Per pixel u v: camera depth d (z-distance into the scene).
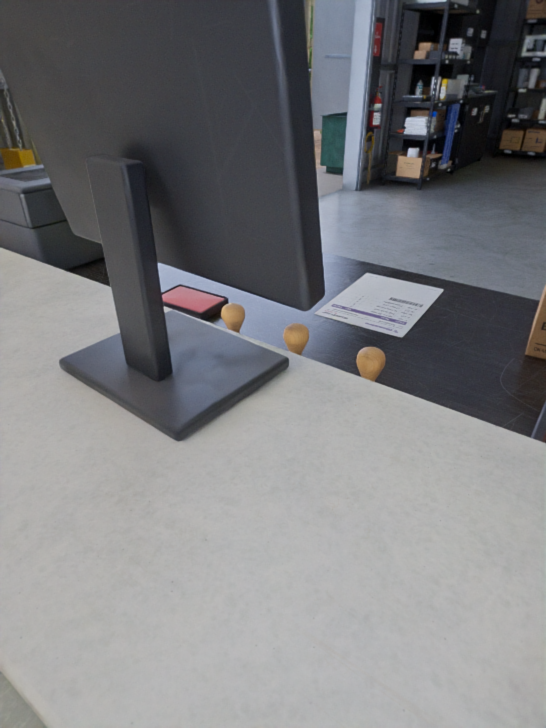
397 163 5.777
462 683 0.234
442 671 0.238
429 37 5.973
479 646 0.248
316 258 0.326
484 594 0.273
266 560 0.292
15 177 0.878
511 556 0.294
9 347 0.516
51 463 0.364
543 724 0.219
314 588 0.276
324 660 0.243
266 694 0.230
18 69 0.386
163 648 0.248
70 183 0.444
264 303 0.800
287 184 0.283
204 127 0.297
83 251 0.935
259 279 0.353
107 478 0.351
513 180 6.186
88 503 0.331
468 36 6.074
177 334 0.510
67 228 0.893
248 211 0.317
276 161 0.277
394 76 5.335
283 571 0.286
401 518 0.319
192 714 0.223
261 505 0.329
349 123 5.364
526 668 0.239
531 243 3.983
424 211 4.874
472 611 0.264
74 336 0.536
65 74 0.352
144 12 0.273
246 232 0.331
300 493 0.338
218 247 0.361
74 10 0.307
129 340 0.431
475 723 0.219
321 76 8.657
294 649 0.247
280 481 0.348
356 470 0.357
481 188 5.786
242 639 0.252
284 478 0.350
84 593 0.274
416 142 6.674
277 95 0.251
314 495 0.336
